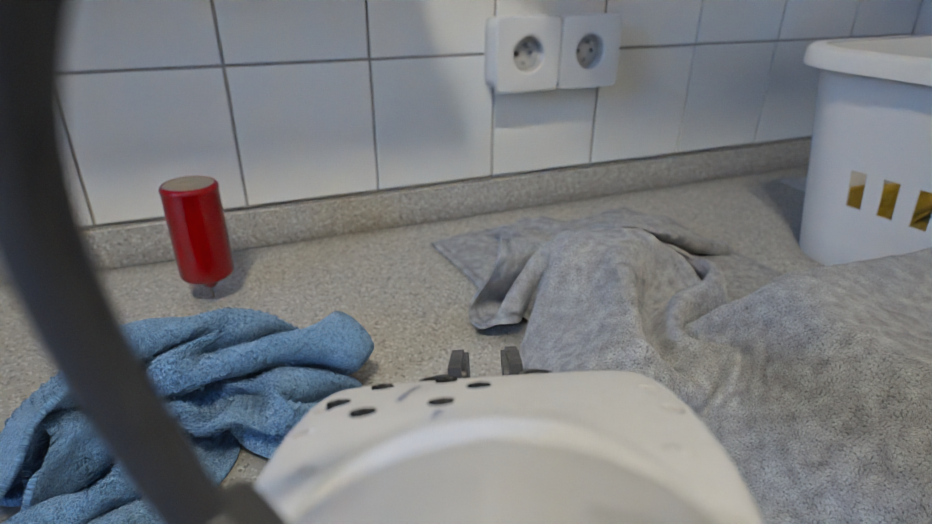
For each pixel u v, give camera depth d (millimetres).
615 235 502
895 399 323
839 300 391
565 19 676
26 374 469
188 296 582
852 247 621
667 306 468
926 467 309
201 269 540
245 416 371
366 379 467
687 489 80
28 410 351
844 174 606
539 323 484
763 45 853
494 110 733
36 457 347
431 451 70
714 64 834
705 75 836
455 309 564
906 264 443
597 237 501
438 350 503
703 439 114
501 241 512
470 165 753
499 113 737
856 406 338
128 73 569
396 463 69
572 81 713
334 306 567
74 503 320
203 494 67
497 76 673
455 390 152
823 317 373
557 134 783
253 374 456
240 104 618
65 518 315
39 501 329
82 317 54
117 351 57
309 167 674
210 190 519
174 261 651
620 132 820
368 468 81
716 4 792
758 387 400
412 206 738
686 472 96
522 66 696
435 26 662
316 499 81
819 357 363
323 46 626
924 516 307
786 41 868
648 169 859
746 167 935
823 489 341
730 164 918
